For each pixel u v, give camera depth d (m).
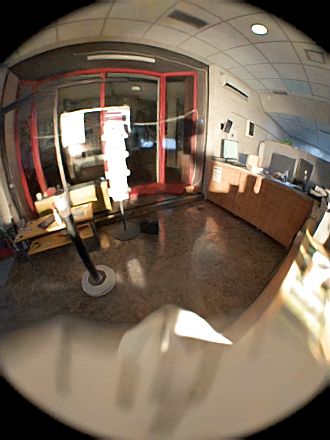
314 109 1.149
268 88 1.618
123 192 1.569
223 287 1.203
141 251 1.630
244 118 2.422
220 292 1.157
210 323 0.901
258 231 1.996
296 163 2.155
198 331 0.204
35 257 1.312
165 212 2.459
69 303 0.934
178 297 1.132
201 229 2.040
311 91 0.759
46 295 0.920
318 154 3.525
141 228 1.905
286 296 0.251
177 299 1.114
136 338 0.144
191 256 1.578
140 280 1.279
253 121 2.536
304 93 0.989
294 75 0.678
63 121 1.071
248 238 1.849
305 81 0.622
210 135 2.250
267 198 1.691
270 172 2.883
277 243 1.721
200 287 1.220
